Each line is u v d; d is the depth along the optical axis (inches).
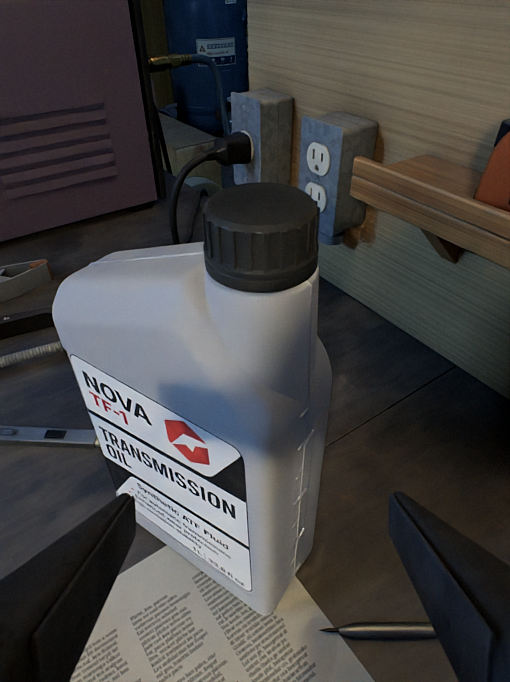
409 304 19.73
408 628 11.29
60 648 3.57
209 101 141.00
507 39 12.90
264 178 22.11
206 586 12.42
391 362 19.14
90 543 4.52
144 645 11.36
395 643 11.35
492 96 13.81
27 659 3.18
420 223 13.34
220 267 6.19
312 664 11.03
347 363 19.12
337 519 13.87
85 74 24.51
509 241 11.39
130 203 29.69
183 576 12.63
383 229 19.35
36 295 23.16
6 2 21.21
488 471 15.09
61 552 4.28
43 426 16.72
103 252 26.43
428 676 10.82
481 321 17.09
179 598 12.20
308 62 19.29
